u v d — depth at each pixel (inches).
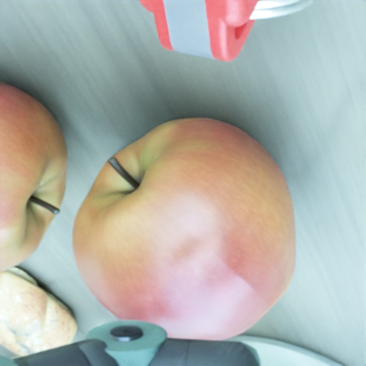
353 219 9.78
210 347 4.13
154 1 4.85
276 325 13.41
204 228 7.51
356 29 7.17
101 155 10.96
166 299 7.69
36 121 9.43
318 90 8.07
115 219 7.81
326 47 7.51
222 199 7.59
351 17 7.08
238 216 7.62
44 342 16.50
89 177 11.64
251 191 7.78
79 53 9.18
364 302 11.47
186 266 7.53
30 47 9.47
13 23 9.20
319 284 11.56
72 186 12.11
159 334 4.27
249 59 8.09
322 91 8.05
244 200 7.69
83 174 11.64
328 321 12.48
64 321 16.45
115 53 8.91
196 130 8.24
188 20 4.86
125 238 7.68
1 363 3.83
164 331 4.31
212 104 8.98
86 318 17.13
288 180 9.64
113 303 8.10
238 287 7.76
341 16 7.11
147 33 8.39
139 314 7.96
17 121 9.12
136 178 8.65
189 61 8.50
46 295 16.10
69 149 11.18
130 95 9.48
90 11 8.47
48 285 16.33
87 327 17.63
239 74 8.35
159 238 7.55
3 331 17.34
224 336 8.38
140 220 7.64
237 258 7.64
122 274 7.75
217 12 4.71
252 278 7.81
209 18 4.78
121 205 7.87
